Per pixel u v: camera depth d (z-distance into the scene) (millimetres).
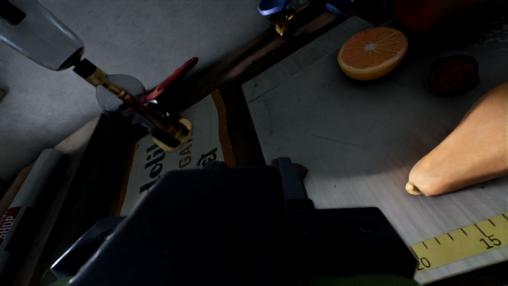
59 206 431
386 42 247
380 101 255
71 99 607
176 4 497
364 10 388
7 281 372
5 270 375
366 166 222
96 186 516
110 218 70
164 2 489
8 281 370
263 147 306
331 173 237
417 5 221
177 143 466
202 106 519
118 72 581
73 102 615
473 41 238
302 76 347
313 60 355
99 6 467
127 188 484
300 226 60
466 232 161
